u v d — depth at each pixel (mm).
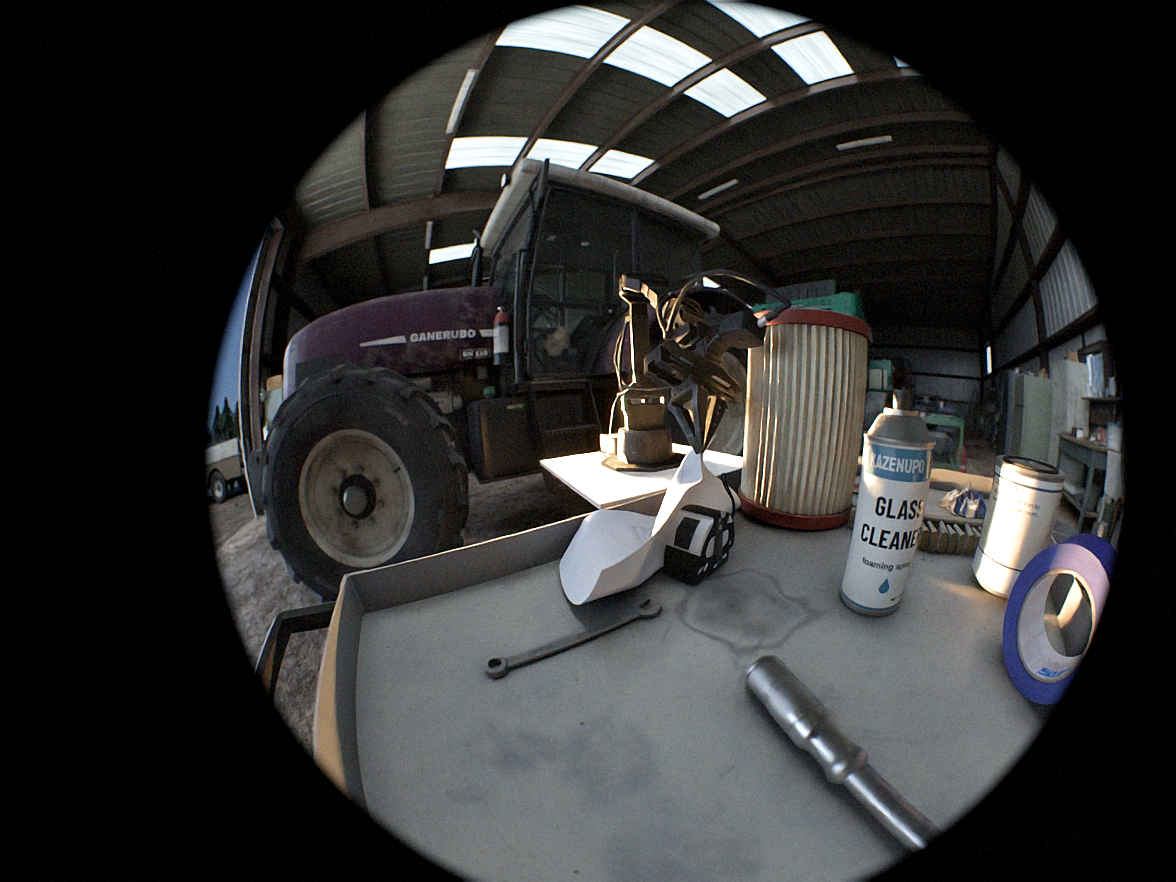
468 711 138
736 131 3935
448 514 1255
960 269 6451
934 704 113
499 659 185
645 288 583
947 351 10938
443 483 1225
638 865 56
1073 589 89
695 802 95
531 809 81
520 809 79
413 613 223
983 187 2679
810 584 288
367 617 194
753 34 1165
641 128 3715
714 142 4382
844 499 413
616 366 773
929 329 11428
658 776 112
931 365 11826
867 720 124
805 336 355
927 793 55
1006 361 5599
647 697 172
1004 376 3478
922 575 261
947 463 2039
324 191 1396
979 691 101
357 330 1197
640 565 264
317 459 828
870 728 118
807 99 2553
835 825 63
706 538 306
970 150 1833
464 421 1965
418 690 140
